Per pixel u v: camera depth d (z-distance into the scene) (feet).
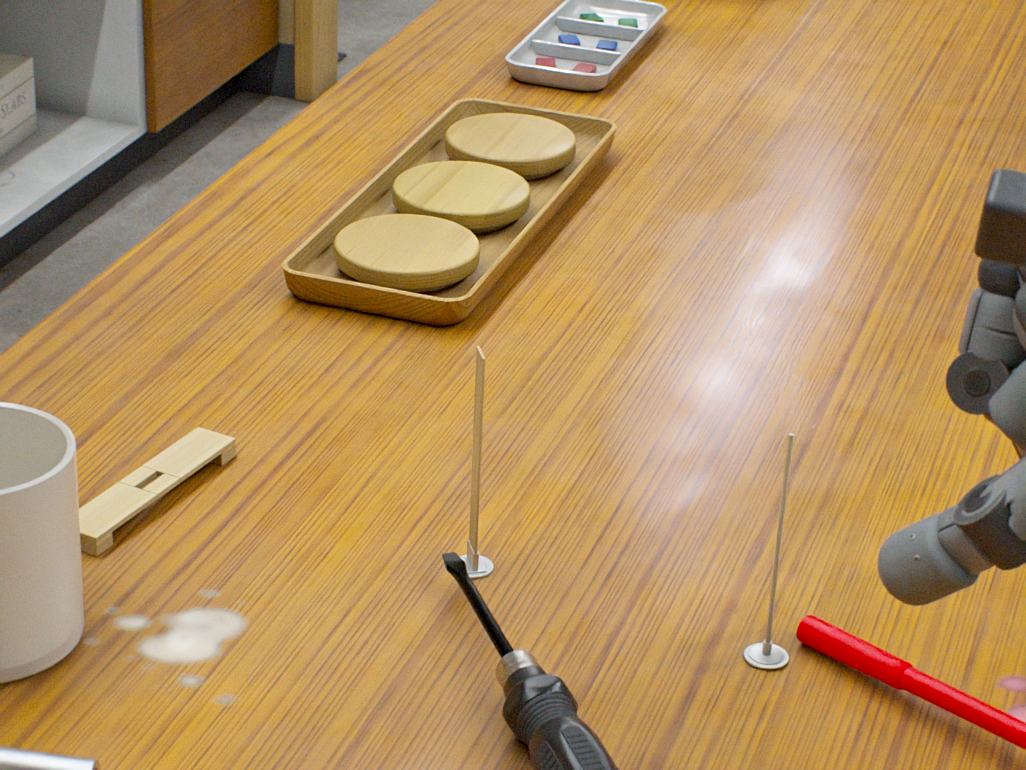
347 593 3.387
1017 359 2.662
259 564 3.447
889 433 3.889
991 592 3.462
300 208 4.624
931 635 3.353
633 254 4.492
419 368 4.030
